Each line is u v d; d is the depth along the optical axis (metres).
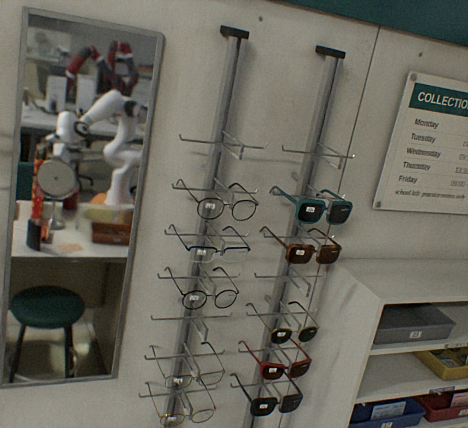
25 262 1.078
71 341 1.179
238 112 1.166
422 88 1.316
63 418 1.254
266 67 1.156
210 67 1.107
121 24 1.010
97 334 1.198
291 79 1.189
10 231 1.043
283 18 1.133
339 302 1.370
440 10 1.258
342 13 1.161
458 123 1.401
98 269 1.146
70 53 0.980
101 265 1.146
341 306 1.363
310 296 1.428
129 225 1.140
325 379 1.410
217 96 1.134
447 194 1.473
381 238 1.458
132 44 1.017
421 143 1.374
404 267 1.453
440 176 1.439
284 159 1.252
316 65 1.202
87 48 0.988
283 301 1.311
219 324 1.340
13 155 0.999
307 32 1.166
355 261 1.421
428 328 1.365
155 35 1.026
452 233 1.562
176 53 1.070
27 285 1.096
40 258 1.088
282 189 1.278
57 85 0.990
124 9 1.004
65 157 1.039
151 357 1.293
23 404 1.200
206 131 1.151
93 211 1.098
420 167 1.400
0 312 1.107
